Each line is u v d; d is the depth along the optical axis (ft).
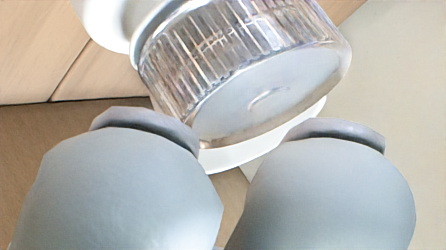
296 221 0.188
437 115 1.214
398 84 1.242
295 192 0.188
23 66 0.819
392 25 1.215
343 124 0.209
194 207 0.168
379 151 0.216
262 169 0.198
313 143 0.200
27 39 0.769
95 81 0.964
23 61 0.808
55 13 0.752
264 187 0.194
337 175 0.189
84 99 0.996
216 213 0.180
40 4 0.718
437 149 1.233
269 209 0.192
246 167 1.505
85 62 0.899
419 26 1.185
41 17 0.743
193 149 0.188
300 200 0.188
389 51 1.233
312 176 0.189
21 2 0.693
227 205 1.090
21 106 0.896
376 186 0.191
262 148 1.099
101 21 0.445
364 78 1.279
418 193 1.279
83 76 0.931
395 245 0.198
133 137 0.166
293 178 0.190
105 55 0.911
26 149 0.863
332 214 0.186
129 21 0.456
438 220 1.270
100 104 1.011
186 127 0.186
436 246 1.287
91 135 0.168
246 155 1.095
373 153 0.201
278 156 0.200
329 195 0.187
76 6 0.444
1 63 0.783
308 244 0.189
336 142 0.199
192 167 0.172
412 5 1.181
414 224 0.208
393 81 1.246
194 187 0.169
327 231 0.187
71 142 0.168
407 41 1.207
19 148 0.855
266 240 0.194
